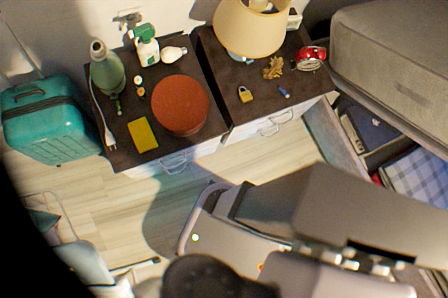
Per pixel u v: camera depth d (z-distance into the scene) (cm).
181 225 113.7
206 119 99.9
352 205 32.1
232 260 96.7
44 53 74.5
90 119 97.7
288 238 46.1
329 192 31.9
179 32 114.6
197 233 97.3
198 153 117.5
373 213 32.4
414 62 100.4
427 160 158.8
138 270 90.4
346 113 165.8
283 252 36.7
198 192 126.5
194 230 97.5
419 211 34.6
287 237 46.1
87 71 86.5
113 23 87.4
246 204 56.5
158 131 89.9
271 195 42.4
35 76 78.9
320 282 25.9
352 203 32.2
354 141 165.6
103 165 110.1
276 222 32.7
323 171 33.0
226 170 138.5
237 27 91.4
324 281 26.1
